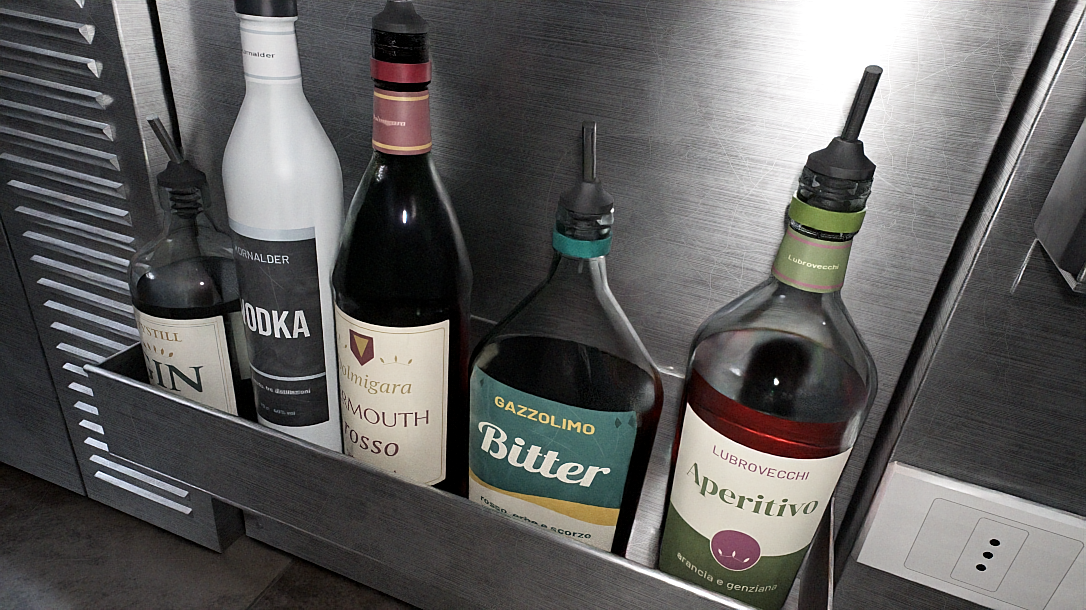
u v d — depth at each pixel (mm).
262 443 444
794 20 336
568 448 380
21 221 582
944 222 349
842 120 347
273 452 443
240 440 451
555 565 390
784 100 352
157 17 481
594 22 371
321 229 414
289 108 387
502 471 407
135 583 771
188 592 766
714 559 366
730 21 347
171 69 492
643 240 413
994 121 324
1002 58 313
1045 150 298
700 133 375
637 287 428
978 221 334
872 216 360
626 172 399
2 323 658
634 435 374
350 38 429
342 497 437
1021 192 308
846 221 297
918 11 317
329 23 430
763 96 355
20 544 805
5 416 731
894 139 342
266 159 385
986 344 339
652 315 432
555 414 372
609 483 389
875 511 391
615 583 378
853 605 433
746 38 347
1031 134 297
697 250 403
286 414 464
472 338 489
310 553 684
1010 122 328
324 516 452
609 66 378
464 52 405
